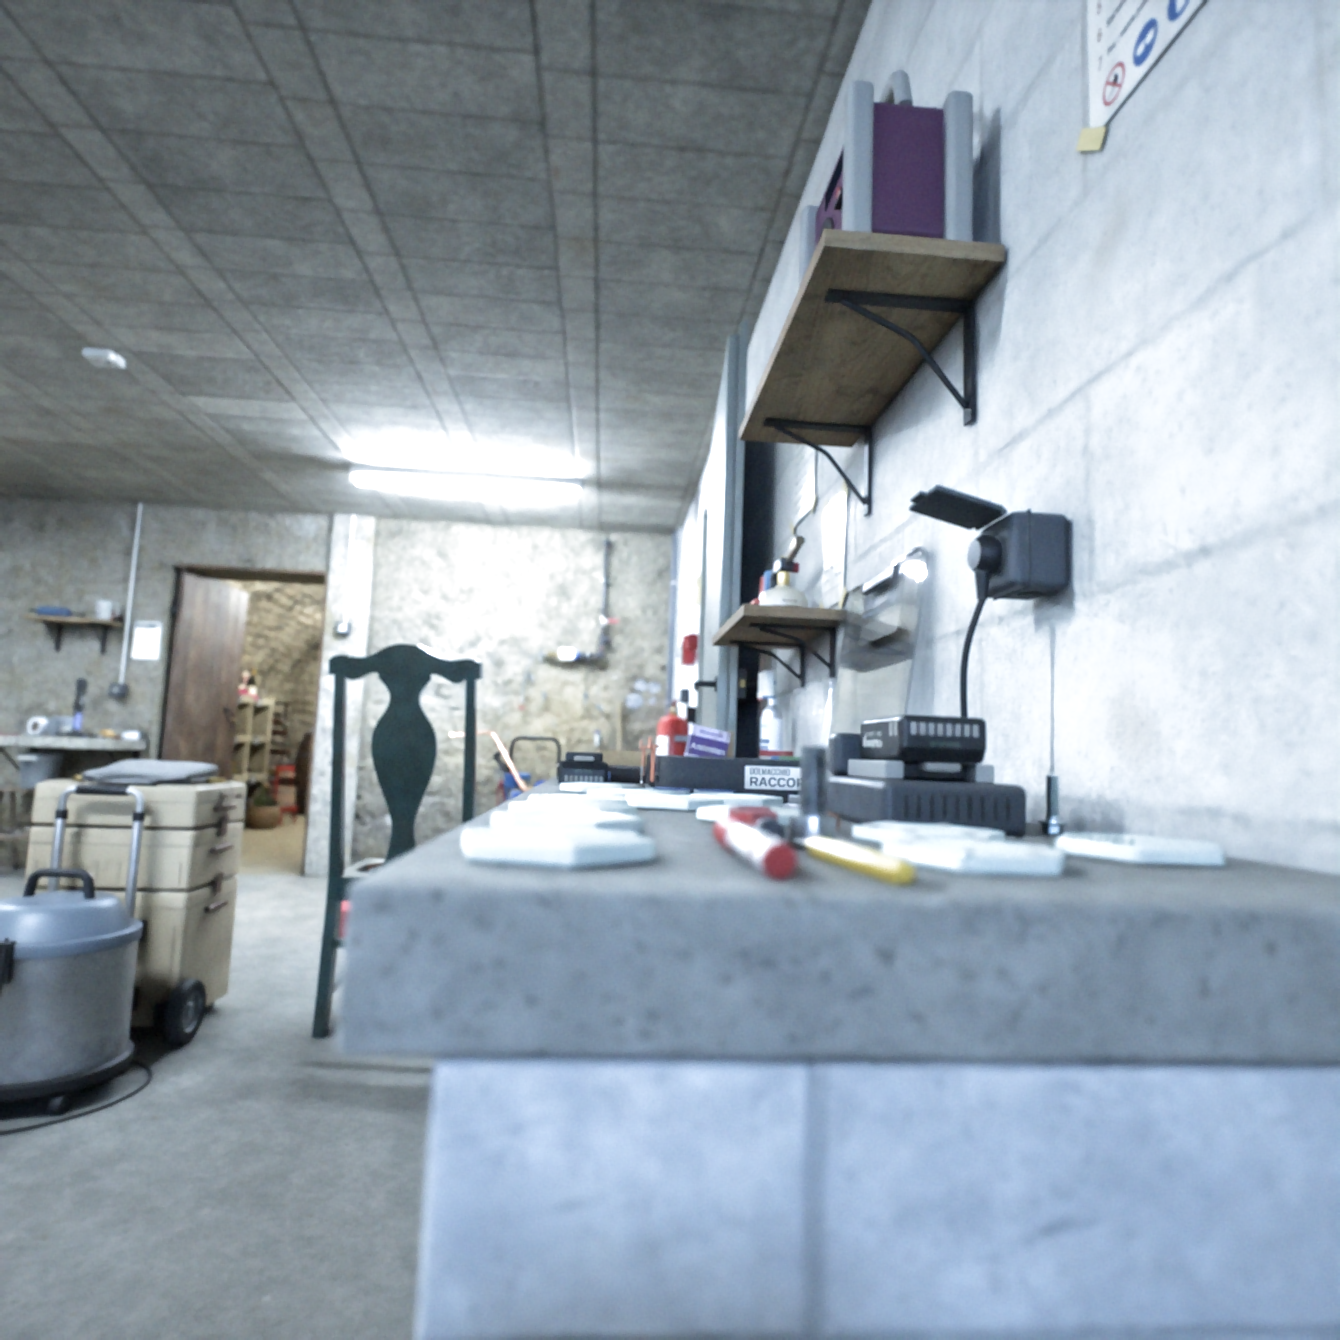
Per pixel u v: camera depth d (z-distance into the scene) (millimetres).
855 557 1570
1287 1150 367
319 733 5300
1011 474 965
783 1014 355
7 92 1950
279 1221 1473
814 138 1998
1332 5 551
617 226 2361
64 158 2168
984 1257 352
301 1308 1250
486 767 5406
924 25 1330
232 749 6175
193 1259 1357
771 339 2555
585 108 1932
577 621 5549
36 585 5293
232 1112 1894
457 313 2869
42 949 1846
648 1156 345
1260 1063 372
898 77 1061
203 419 3918
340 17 1714
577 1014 348
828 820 532
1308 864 537
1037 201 932
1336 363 533
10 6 1718
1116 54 785
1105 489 776
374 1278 1326
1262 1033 371
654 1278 340
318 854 5226
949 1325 348
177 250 2560
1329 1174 367
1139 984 369
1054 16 913
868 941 361
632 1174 344
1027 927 367
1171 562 681
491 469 4468
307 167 2167
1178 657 668
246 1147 1734
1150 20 735
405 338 3060
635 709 5529
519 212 2316
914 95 1359
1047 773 857
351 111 1968
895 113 1038
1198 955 372
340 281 2698
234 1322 1214
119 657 5277
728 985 354
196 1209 1500
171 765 2586
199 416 3883
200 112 1990
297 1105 1943
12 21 1754
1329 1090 371
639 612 5579
